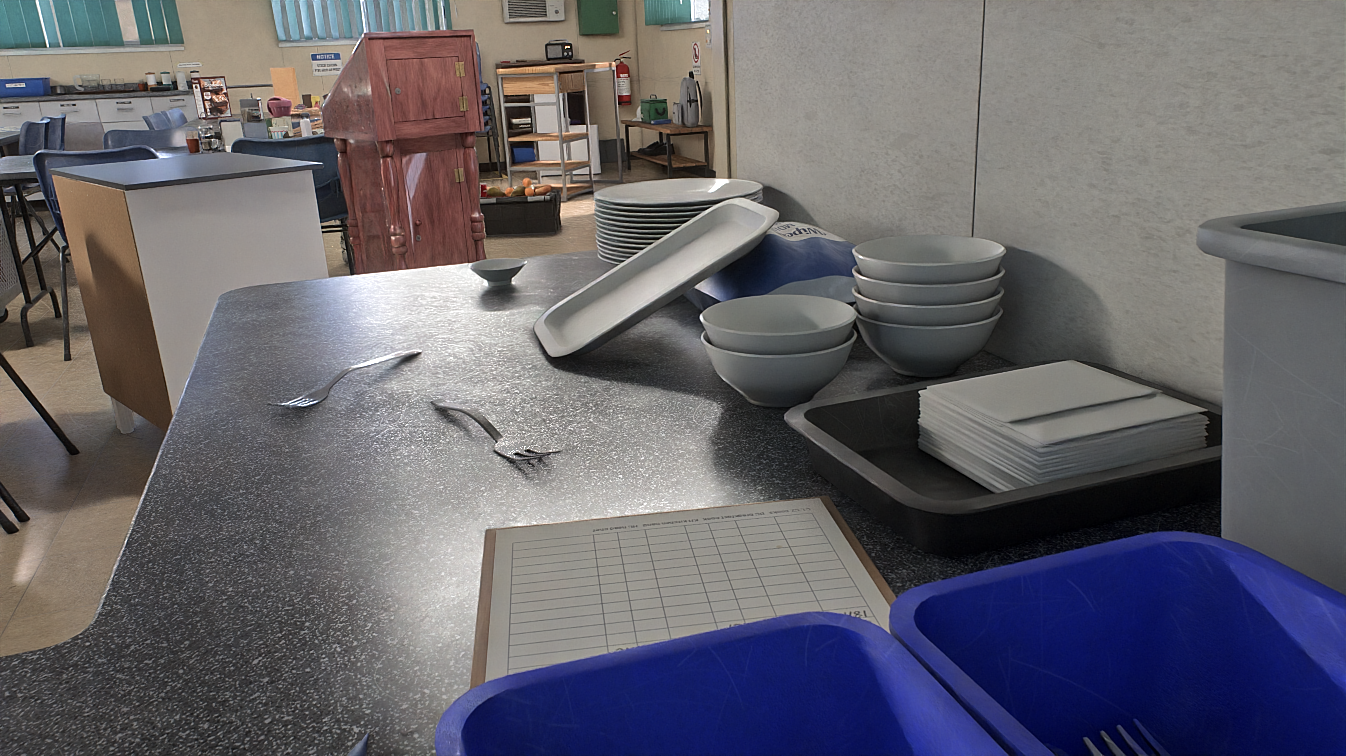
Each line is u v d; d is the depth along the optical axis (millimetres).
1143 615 337
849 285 1051
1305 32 633
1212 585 332
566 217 7188
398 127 3787
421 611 570
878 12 1089
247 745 467
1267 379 340
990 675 322
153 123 6513
